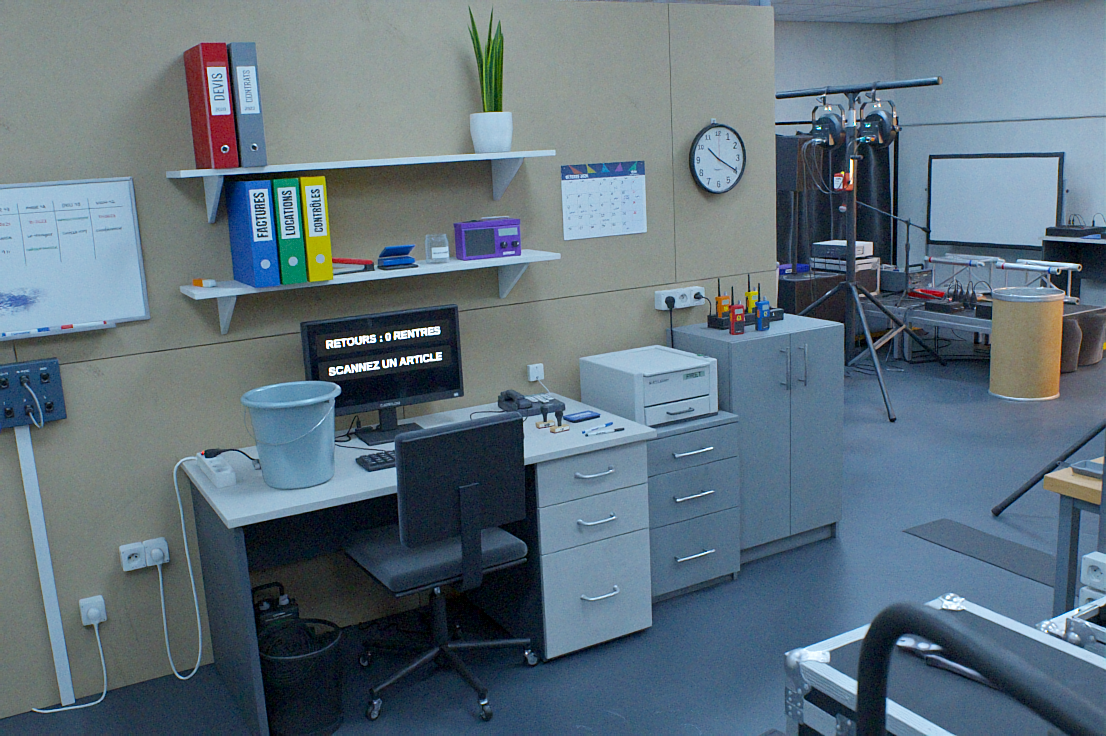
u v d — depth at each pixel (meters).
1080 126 8.950
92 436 3.239
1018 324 6.297
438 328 3.535
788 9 8.950
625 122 4.018
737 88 4.257
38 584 3.227
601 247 4.055
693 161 4.145
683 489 3.792
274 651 3.160
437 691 3.294
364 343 3.427
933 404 6.409
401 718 3.144
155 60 3.155
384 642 3.408
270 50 3.319
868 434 5.847
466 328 3.823
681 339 4.174
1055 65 9.067
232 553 2.893
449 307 3.541
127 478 3.312
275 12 3.308
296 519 3.498
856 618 3.640
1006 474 5.053
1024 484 4.473
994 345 6.479
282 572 3.621
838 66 10.252
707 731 2.991
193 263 3.308
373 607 3.816
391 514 3.670
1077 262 8.957
